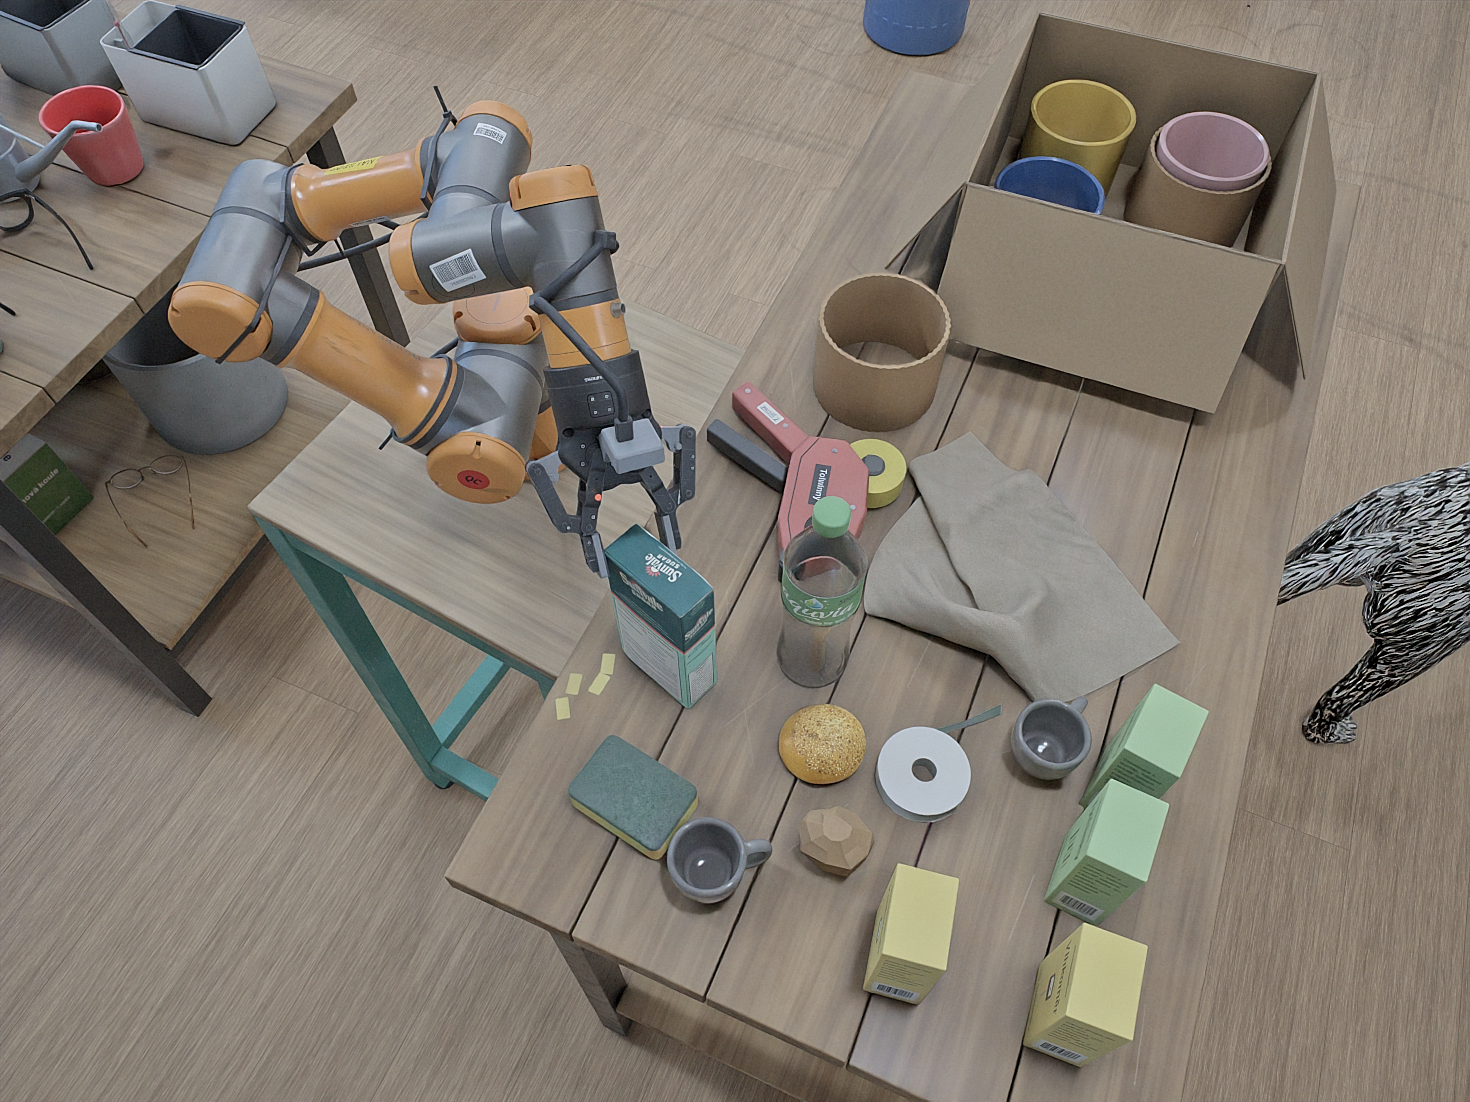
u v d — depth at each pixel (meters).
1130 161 1.388
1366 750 1.942
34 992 1.713
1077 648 1.029
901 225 1.339
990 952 0.887
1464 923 1.786
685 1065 1.663
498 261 0.805
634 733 0.984
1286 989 1.729
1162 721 0.854
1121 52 1.283
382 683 1.528
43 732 1.939
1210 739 0.986
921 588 1.016
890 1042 0.851
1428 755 1.938
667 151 2.785
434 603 1.121
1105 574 1.075
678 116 2.859
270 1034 1.682
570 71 2.955
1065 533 1.099
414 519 1.175
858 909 0.903
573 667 1.018
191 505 1.922
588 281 0.800
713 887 0.905
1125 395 1.199
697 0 3.133
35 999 1.707
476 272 0.812
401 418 0.979
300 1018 1.694
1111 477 1.140
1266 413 1.186
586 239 0.794
